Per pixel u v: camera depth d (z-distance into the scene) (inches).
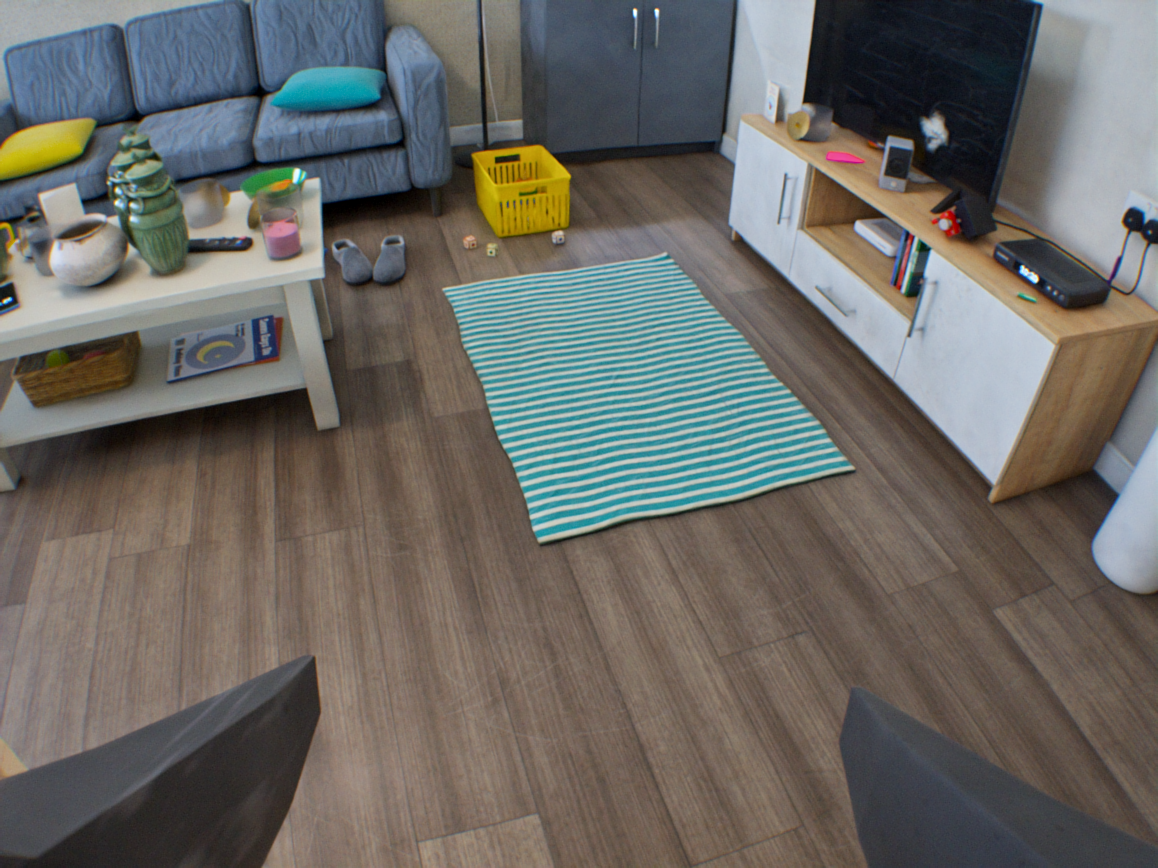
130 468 66.52
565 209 105.95
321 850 40.73
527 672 51.30
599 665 51.82
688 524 62.33
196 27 98.68
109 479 65.26
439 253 99.98
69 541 58.99
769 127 88.61
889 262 79.82
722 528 61.99
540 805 43.74
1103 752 44.32
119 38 96.60
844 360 81.35
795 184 84.48
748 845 41.57
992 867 2.53
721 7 114.56
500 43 125.31
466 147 133.98
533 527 61.32
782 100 89.58
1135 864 2.14
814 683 50.46
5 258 58.95
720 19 115.87
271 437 70.31
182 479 65.54
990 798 2.75
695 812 43.36
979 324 60.82
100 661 49.93
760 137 89.51
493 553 59.71
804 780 44.78
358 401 74.74
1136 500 52.90
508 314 87.15
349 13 105.06
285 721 3.65
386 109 98.22
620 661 52.08
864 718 3.82
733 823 42.72
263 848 3.39
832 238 83.99
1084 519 62.26
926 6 65.79
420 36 107.95
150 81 100.28
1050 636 52.53
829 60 83.75
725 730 47.81
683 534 61.46
